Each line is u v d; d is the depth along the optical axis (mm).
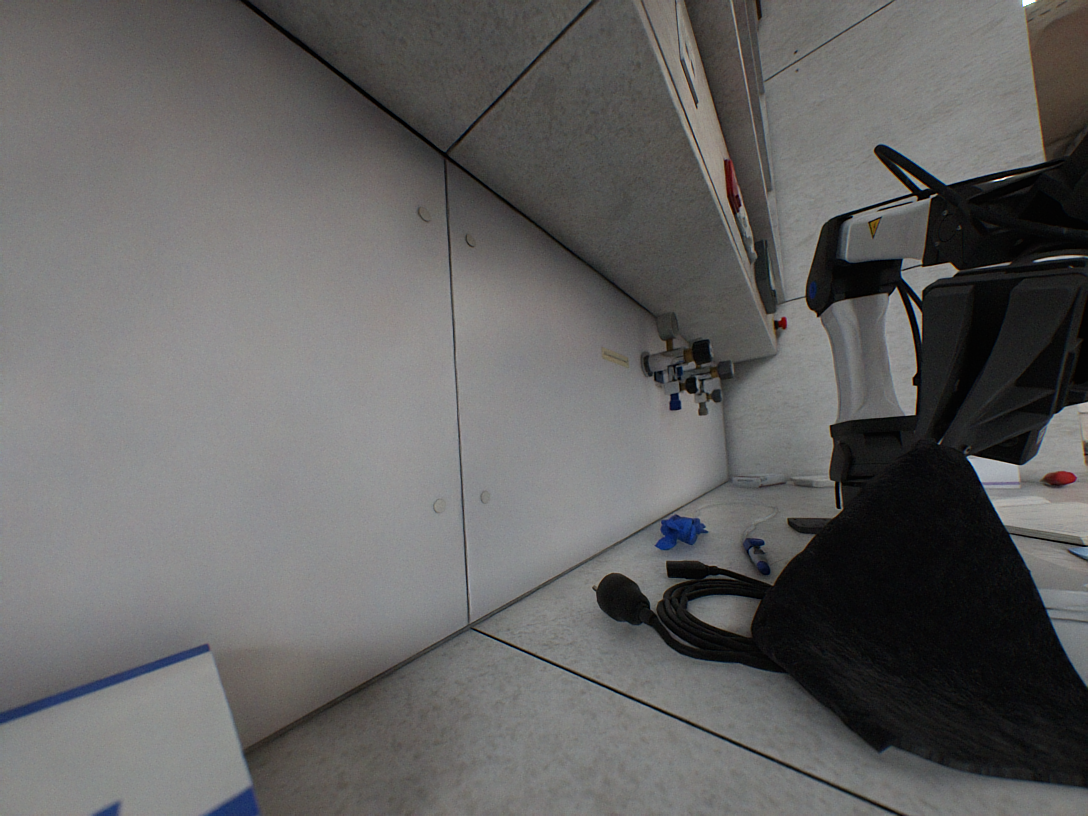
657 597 325
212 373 176
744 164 547
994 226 256
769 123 1142
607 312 549
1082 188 209
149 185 164
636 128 295
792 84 1102
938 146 905
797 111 1094
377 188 256
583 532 442
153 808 81
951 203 270
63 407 140
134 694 125
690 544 480
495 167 325
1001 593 184
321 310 219
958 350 222
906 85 941
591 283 513
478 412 317
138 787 87
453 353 300
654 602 315
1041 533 416
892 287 478
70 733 108
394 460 250
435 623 265
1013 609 181
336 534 216
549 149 310
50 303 140
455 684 219
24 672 129
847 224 449
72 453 141
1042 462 806
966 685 174
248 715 177
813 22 1067
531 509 365
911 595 198
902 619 197
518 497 351
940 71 902
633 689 204
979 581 188
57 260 142
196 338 173
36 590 132
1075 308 184
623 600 267
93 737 105
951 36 889
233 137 191
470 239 324
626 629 272
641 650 242
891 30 959
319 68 230
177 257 170
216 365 178
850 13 1013
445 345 293
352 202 240
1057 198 224
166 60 172
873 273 472
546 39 227
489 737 176
